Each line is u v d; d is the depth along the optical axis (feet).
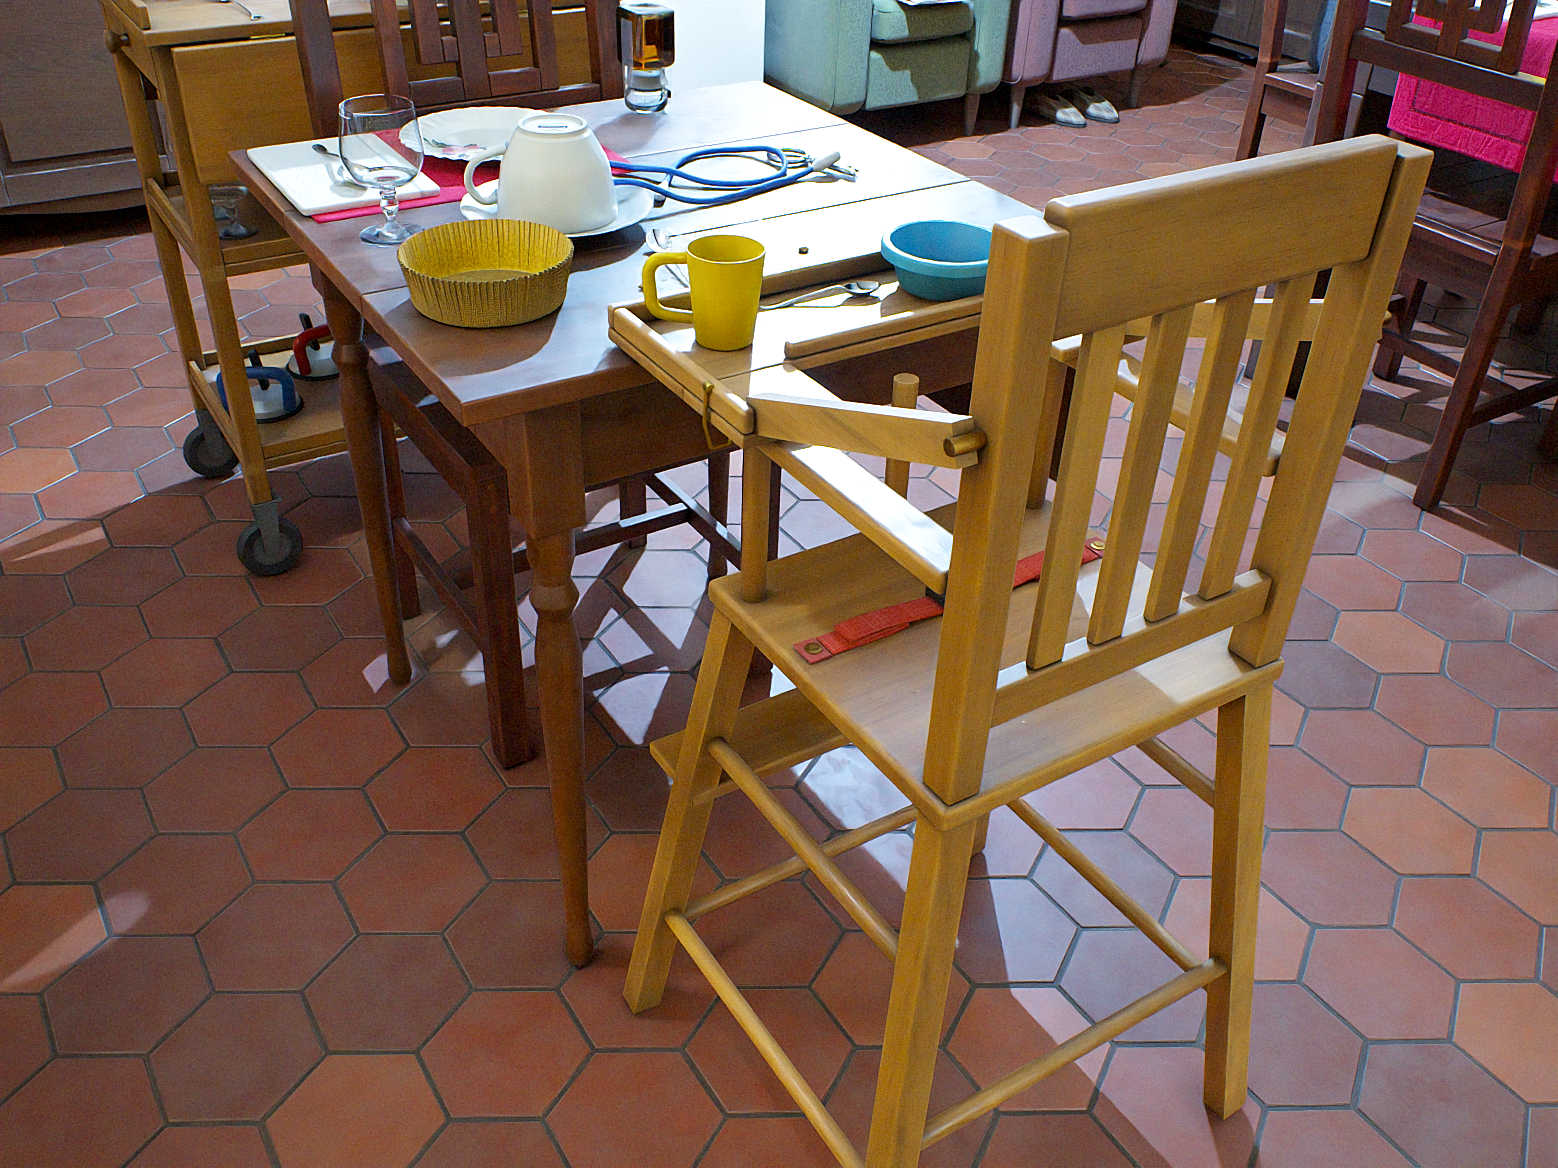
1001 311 2.488
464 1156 4.445
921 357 4.410
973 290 3.931
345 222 4.475
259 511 6.848
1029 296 2.440
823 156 4.994
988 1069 4.779
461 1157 4.442
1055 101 14.317
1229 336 2.873
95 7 9.862
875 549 4.020
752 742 4.475
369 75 5.982
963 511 2.761
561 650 4.216
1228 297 2.808
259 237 6.460
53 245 10.686
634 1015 4.918
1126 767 6.092
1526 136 7.302
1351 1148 4.570
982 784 3.206
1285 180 2.685
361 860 5.492
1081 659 3.168
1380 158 2.812
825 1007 4.981
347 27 5.899
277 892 5.340
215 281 6.175
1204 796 4.030
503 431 3.937
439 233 4.067
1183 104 15.038
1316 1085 4.768
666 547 7.437
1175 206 2.551
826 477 3.193
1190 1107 4.680
